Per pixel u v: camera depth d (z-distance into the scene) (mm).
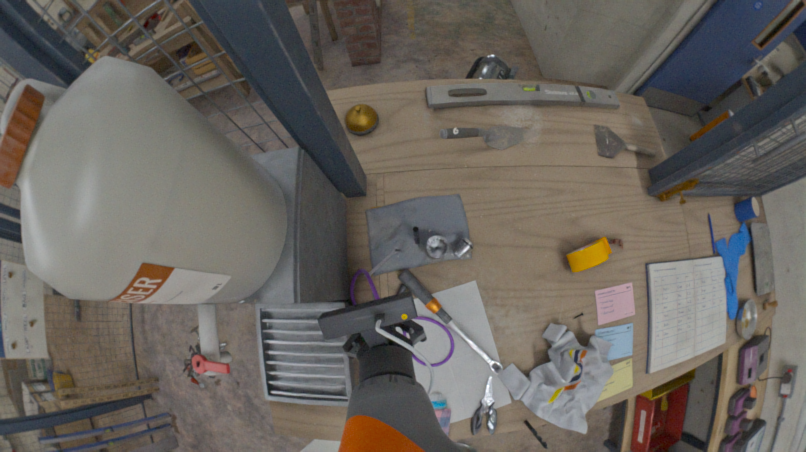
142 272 142
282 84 258
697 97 1471
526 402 525
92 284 102
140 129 113
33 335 424
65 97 68
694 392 1017
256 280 310
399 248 623
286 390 557
